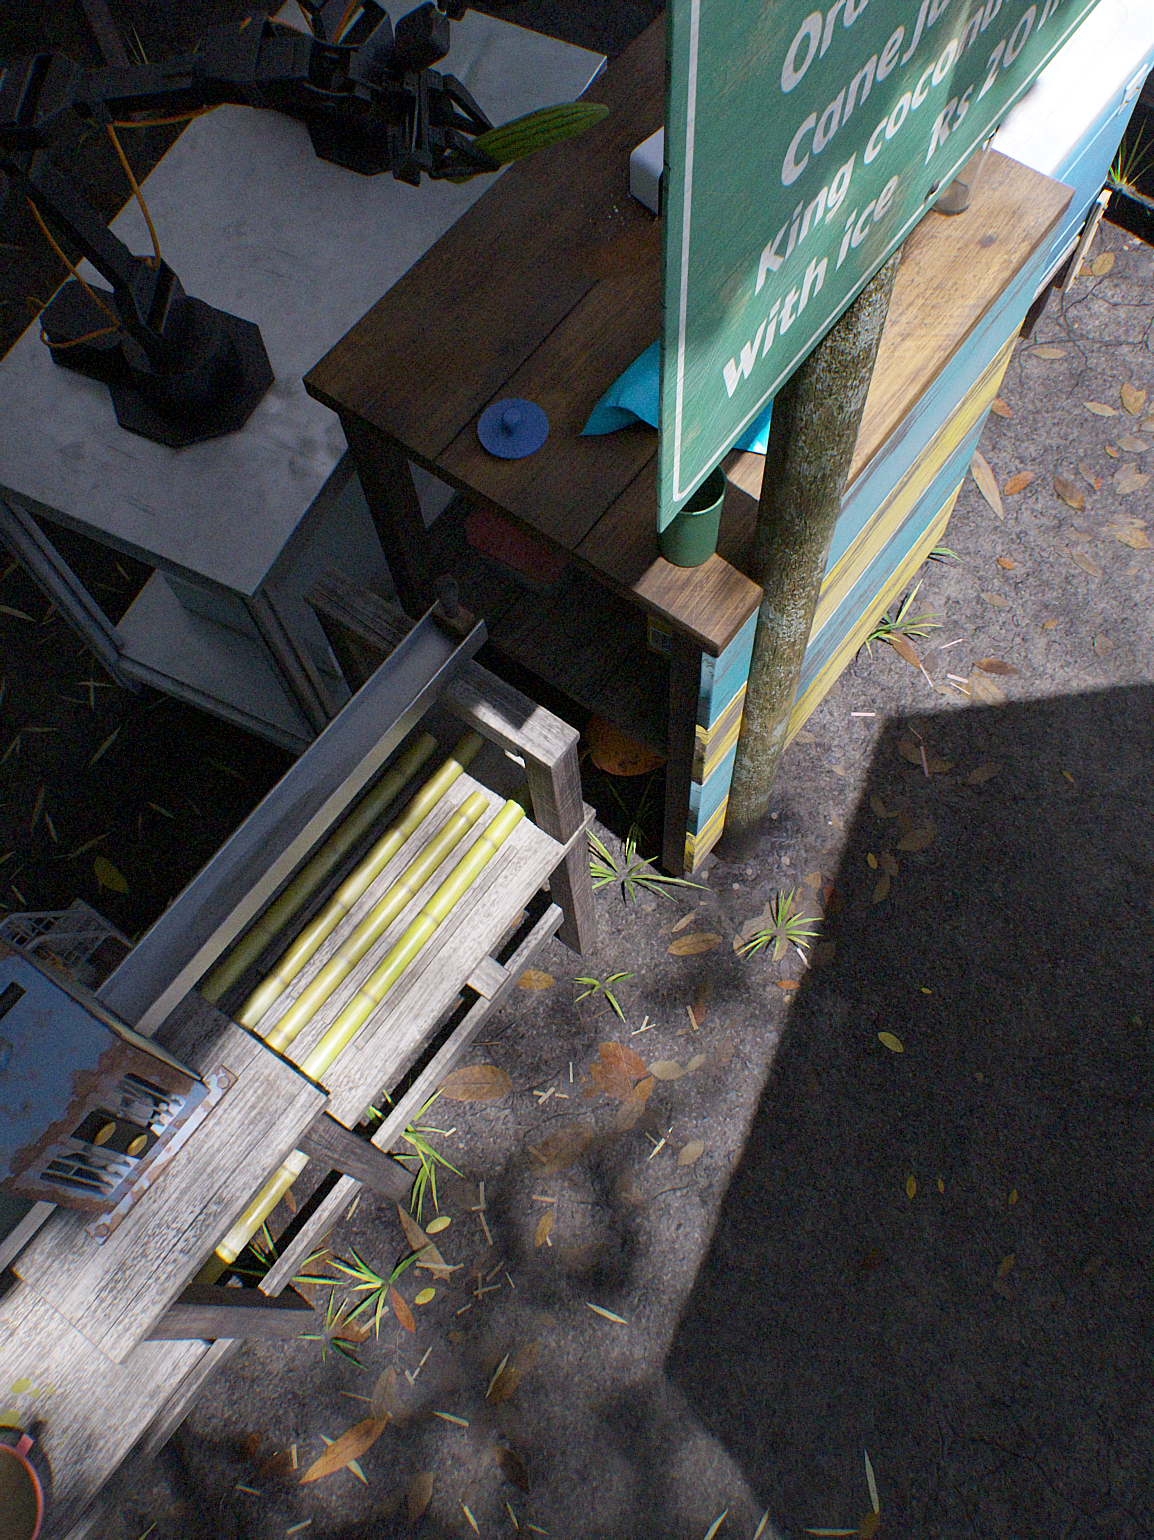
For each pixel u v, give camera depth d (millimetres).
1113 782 2305
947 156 920
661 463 790
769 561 1380
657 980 2191
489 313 1576
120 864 2280
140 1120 1332
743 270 726
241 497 1707
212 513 1699
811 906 2231
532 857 1692
